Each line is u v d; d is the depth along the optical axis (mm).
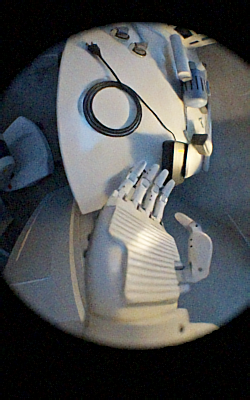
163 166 264
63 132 119
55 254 205
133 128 191
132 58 104
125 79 130
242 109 255
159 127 227
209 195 682
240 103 245
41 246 228
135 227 57
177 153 228
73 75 77
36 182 553
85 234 441
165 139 253
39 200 740
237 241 388
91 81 101
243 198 421
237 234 438
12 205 508
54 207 514
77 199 175
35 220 382
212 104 411
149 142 227
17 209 559
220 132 460
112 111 152
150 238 59
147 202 116
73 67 66
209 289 207
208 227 593
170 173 247
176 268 54
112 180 208
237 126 338
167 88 189
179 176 285
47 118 543
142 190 117
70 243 263
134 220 63
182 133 288
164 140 252
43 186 742
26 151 388
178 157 252
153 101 187
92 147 160
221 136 465
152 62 128
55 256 198
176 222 709
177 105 233
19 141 316
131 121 182
